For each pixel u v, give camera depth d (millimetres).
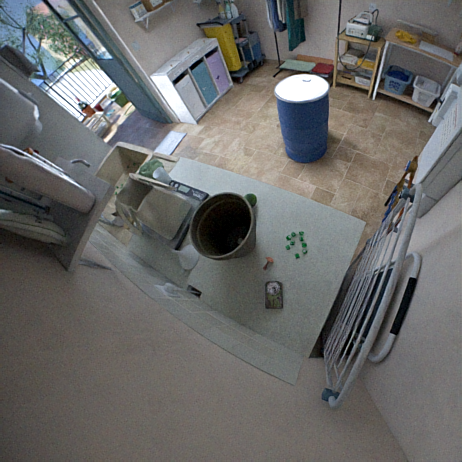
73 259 290
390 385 477
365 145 2038
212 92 2102
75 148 917
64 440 74
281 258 821
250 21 1847
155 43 1254
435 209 701
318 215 864
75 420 92
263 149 2026
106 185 330
